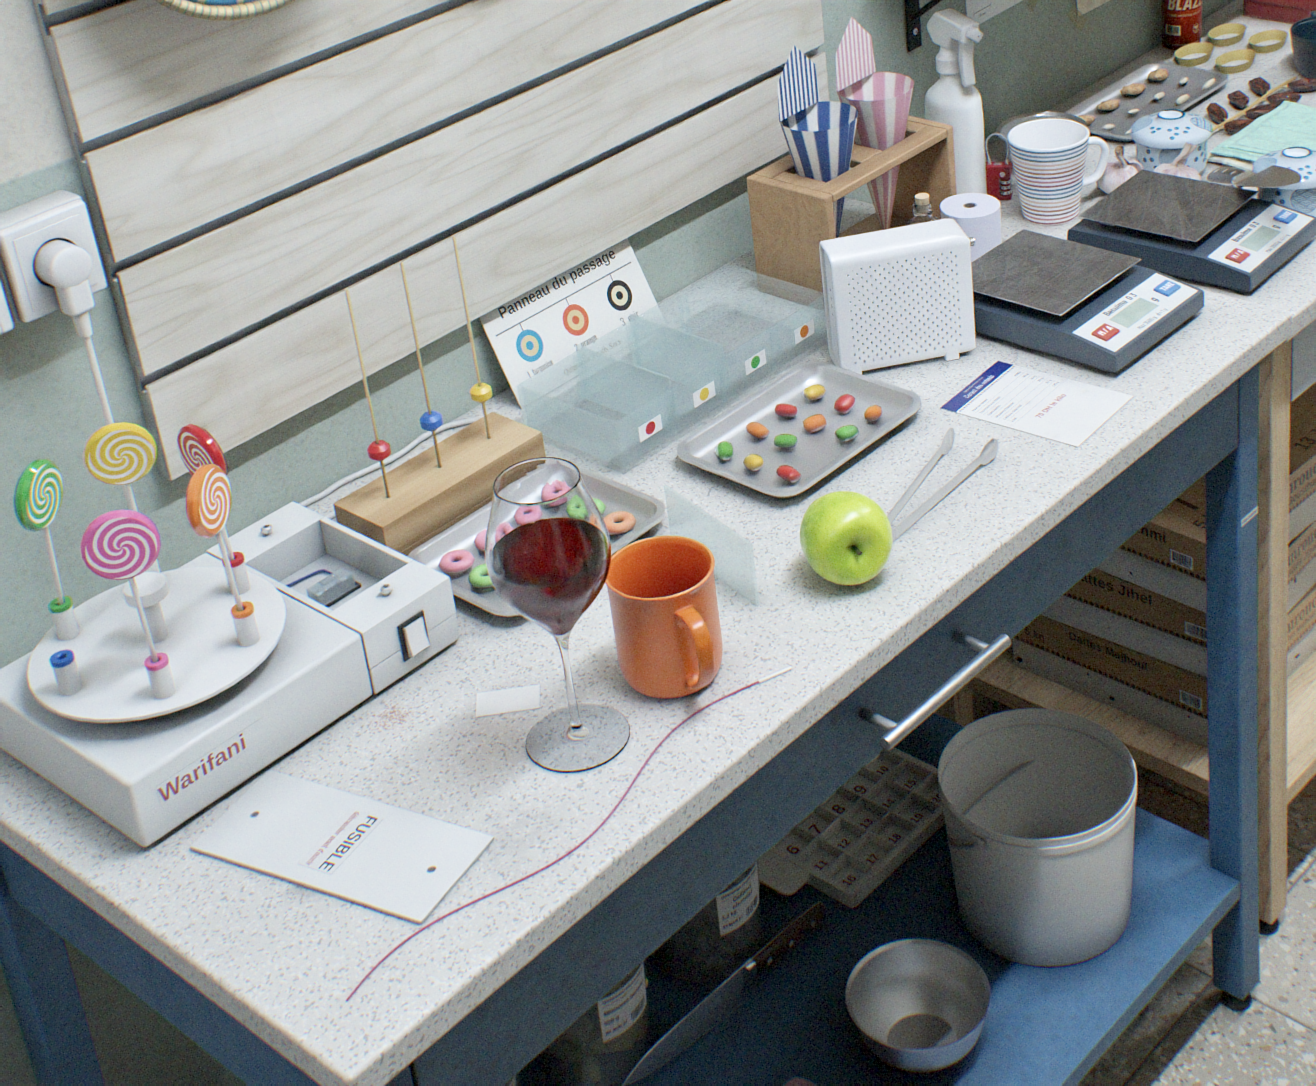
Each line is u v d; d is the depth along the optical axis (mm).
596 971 1505
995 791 2391
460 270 1830
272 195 1807
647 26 2092
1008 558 1761
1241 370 2006
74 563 1757
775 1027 2223
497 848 1472
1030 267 2097
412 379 1990
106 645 1599
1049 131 2415
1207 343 2020
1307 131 2501
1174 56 2832
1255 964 2427
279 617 1606
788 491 1820
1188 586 2459
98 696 1541
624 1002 2140
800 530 1709
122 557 1482
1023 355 2036
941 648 1761
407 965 1381
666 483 1888
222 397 1805
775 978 2284
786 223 2150
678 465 1914
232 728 1538
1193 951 2531
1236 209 2263
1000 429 1913
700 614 1571
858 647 1636
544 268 2062
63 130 1654
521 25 1963
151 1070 1956
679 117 2176
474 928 1404
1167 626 2515
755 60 2229
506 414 2036
